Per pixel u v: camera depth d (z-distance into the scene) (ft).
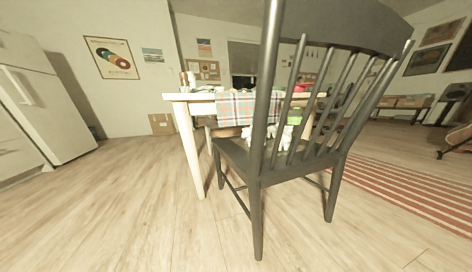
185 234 1.815
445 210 2.061
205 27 8.405
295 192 2.585
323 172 3.269
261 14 8.031
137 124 7.500
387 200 2.299
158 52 6.557
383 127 8.124
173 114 7.924
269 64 0.633
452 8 7.191
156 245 1.684
